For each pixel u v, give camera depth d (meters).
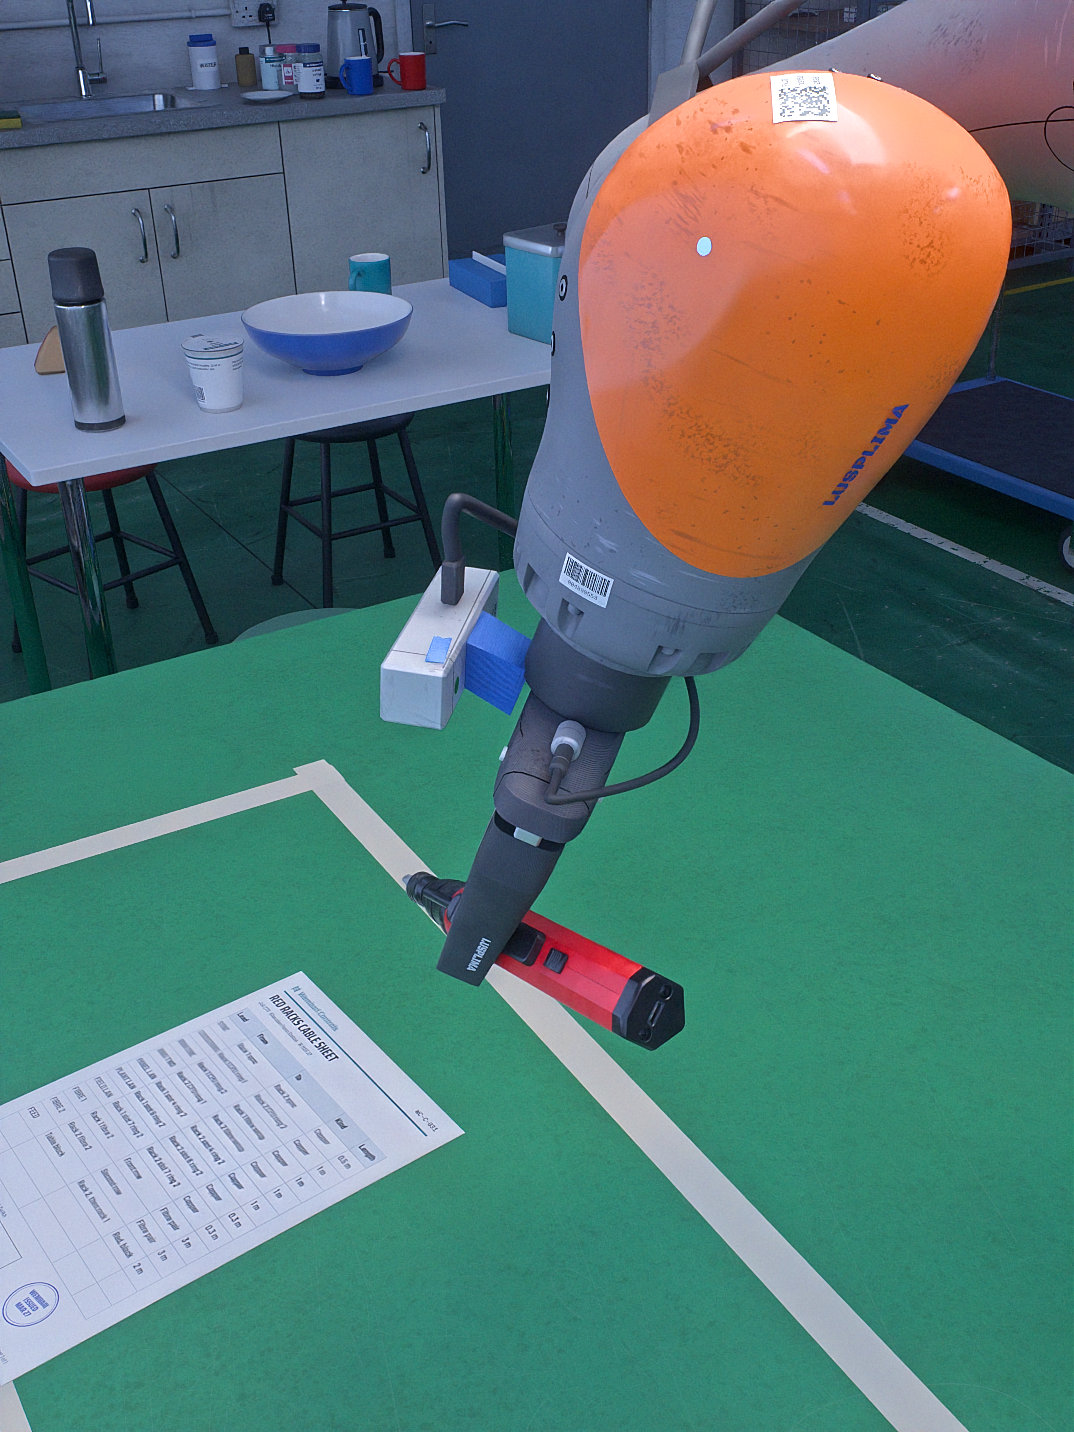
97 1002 1.115
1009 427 4.008
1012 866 1.232
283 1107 1.014
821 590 3.618
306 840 1.293
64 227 4.318
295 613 2.513
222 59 4.900
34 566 3.872
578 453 0.518
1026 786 1.336
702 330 0.463
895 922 1.172
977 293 0.468
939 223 0.452
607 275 0.488
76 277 2.307
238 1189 0.953
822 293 0.452
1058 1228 0.910
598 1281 0.885
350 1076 1.038
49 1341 0.860
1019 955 1.133
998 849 1.253
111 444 2.366
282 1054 1.059
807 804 1.320
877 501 4.101
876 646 3.355
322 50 5.047
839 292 0.452
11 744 1.450
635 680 0.577
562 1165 0.963
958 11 0.525
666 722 1.452
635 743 1.419
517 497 4.204
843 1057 1.042
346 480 4.357
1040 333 5.451
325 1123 1.000
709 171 0.455
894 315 0.459
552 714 0.587
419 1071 1.042
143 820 1.327
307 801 1.347
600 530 0.522
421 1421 0.810
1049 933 1.155
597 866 1.247
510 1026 1.079
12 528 2.913
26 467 2.286
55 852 1.287
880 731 1.426
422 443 4.618
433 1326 0.861
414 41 5.191
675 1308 0.867
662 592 0.526
